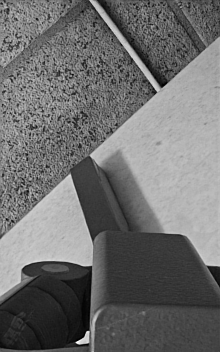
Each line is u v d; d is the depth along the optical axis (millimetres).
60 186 475
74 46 678
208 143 383
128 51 697
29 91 675
